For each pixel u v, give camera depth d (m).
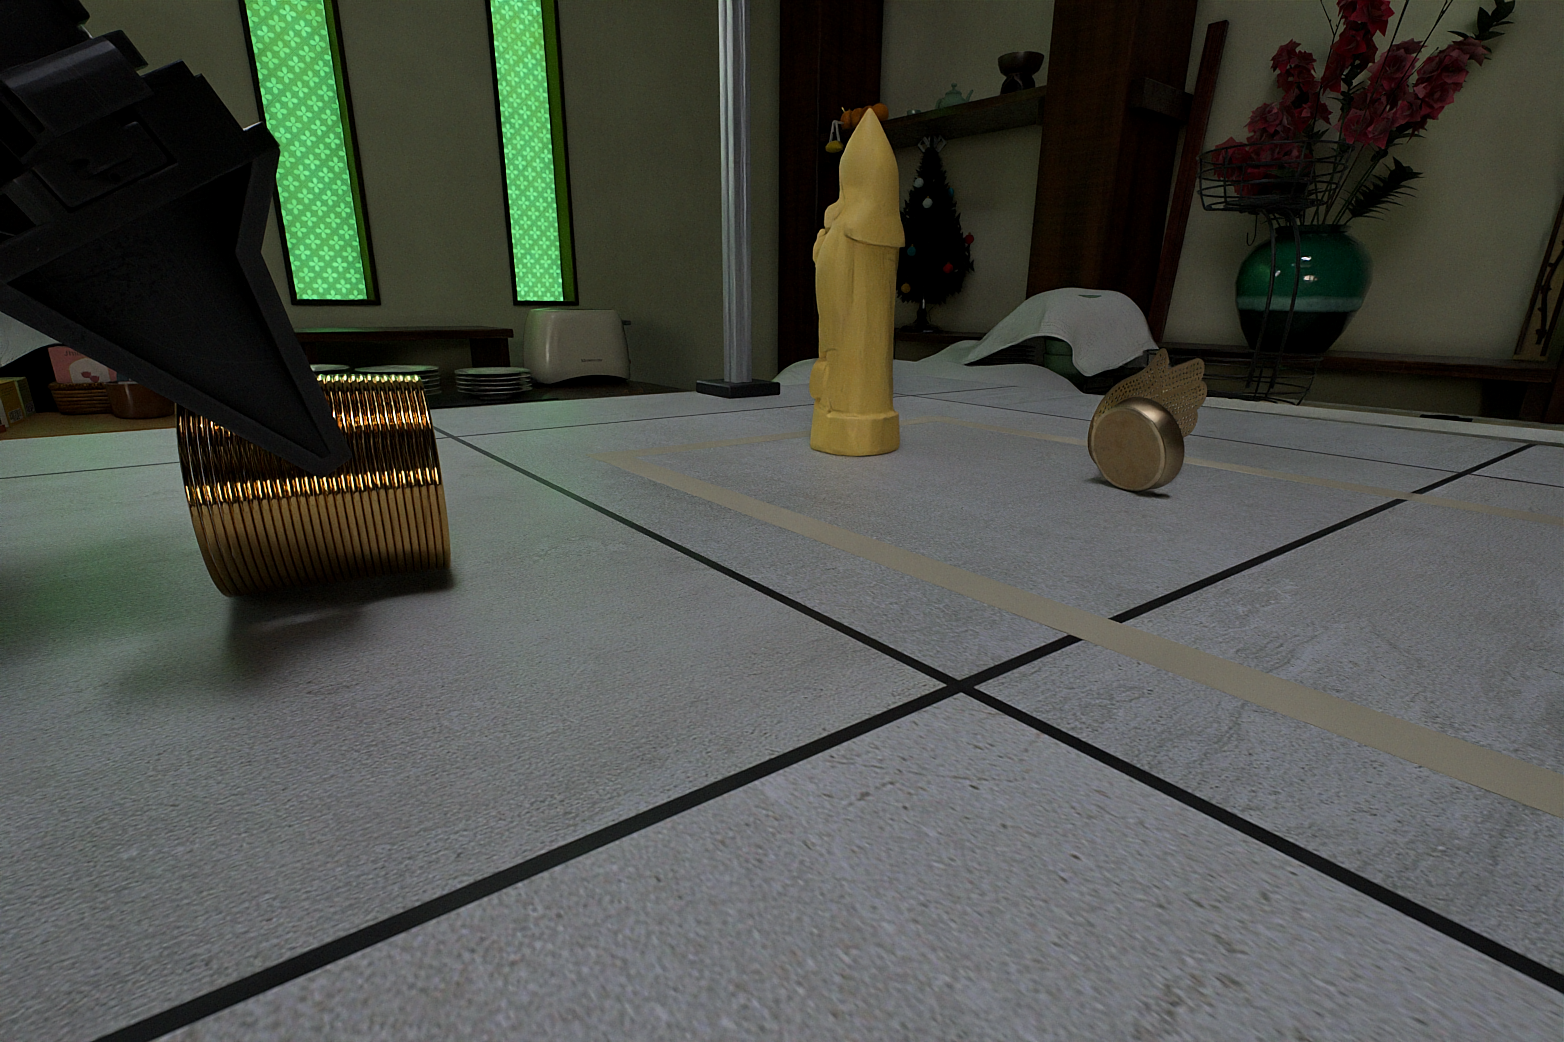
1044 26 2.126
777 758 0.159
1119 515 0.343
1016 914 0.120
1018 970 0.110
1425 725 0.175
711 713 0.176
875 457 0.463
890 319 0.461
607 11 2.174
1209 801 0.147
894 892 0.124
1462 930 0.117
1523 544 0.309
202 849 0.132
